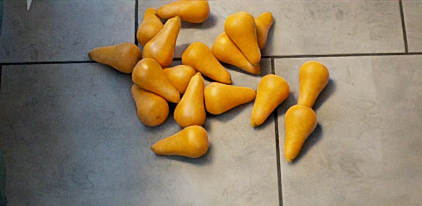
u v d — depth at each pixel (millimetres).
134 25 2798
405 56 2746
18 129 2655
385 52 2752
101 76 2725
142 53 2687
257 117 2630
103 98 2694
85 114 2673
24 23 2804
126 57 2677
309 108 2608
